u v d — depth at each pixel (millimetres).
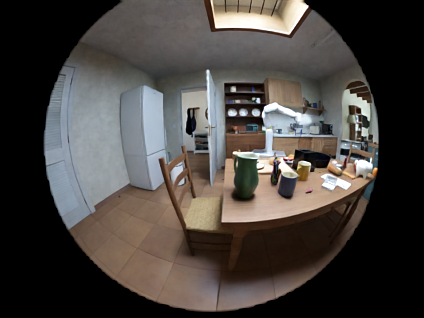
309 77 2015
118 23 499
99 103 1090
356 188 222
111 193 1276
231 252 424
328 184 356
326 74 1510
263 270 437
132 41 956
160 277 382
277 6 674
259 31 987
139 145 1569
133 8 391
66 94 482
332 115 1762
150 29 851
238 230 371
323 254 303
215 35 1194
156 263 511
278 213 310
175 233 910
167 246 727
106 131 1291
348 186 272
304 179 481
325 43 657
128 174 1715
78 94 680
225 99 2469
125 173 1682
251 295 234
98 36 493
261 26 923
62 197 392
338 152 1609
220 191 1772
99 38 538
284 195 397
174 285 336
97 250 347
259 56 1692
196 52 1647
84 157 873
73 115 665
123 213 1039
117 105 1476
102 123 1200
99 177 1100
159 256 594
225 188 532
